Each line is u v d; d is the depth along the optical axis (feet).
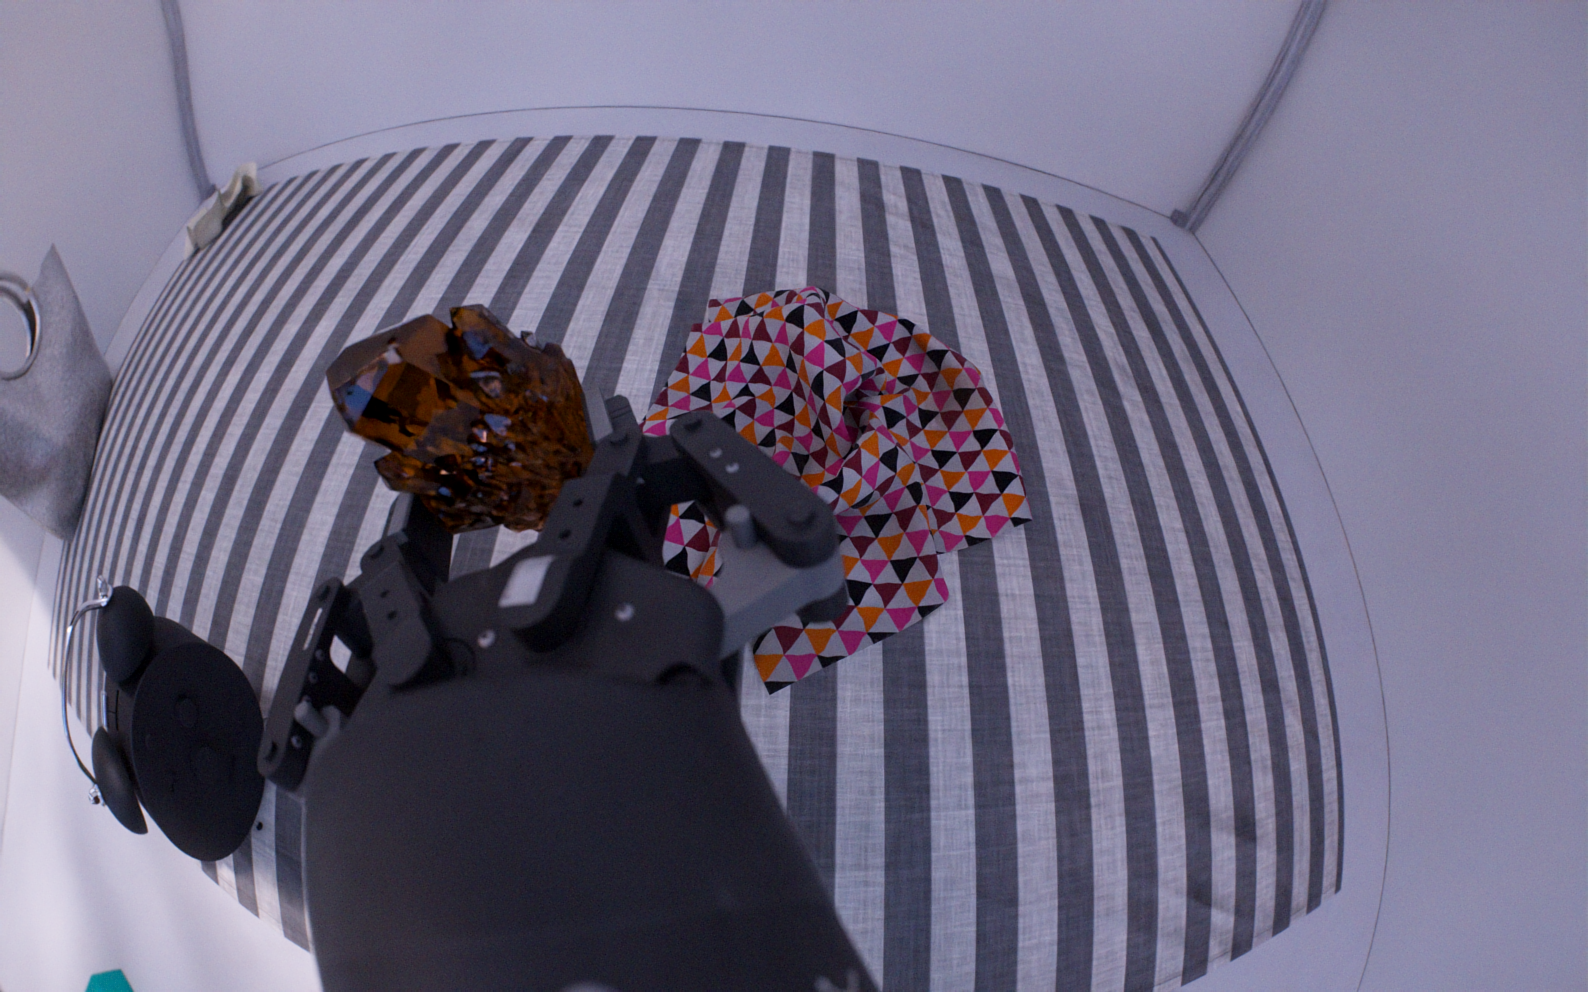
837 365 0.984
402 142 1.522
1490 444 0.669
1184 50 1.317
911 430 1.117
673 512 0.960
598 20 1.395
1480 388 0.692
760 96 1.727
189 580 0.693
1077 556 1.068
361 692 0.339
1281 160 1.403
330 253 1.185
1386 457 1.120
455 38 1.317
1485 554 0.686
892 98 1.723
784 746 0.819
